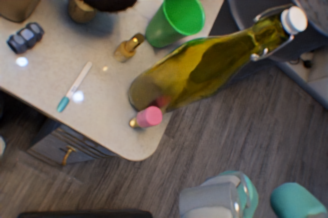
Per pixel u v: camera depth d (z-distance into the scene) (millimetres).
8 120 1144
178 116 1521
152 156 1410
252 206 140
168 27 494
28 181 1139
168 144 1463
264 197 1702
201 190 100
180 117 1526
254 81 1836
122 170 1326
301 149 1931
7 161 1117
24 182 1132
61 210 1176
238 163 1655
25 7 434
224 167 1603
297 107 1989
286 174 1822
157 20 512
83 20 496
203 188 101
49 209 1156
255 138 1752
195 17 532
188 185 1475
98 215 1048
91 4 390
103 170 1285
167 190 1415
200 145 1554
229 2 1109
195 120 1568
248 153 1704
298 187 153
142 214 1124
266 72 1904
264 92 1861
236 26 1128
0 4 427
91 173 1258
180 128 1514
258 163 1727
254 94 1815
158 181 1401
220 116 1655
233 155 1648
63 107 475
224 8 1149
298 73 1884
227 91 1714
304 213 141
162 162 1429
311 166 1948
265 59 1199
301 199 146
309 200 145
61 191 1189
